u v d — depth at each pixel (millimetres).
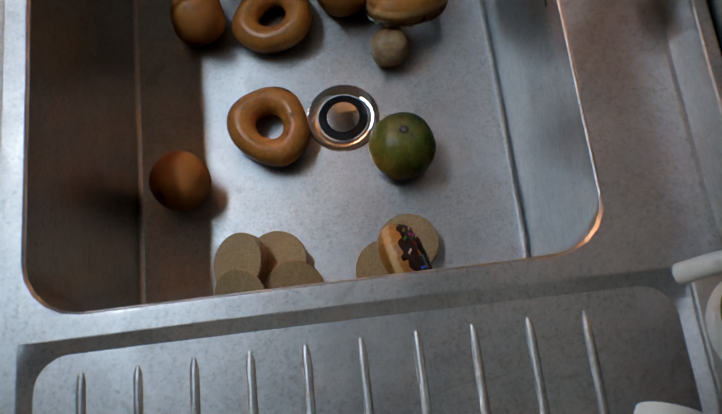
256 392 658
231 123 997
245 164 1022
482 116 1028
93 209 864
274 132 1034
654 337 659
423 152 959
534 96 871
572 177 764
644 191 691
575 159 749
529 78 884
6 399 660
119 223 936
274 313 672
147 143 1037
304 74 1058
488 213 987
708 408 638
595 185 700
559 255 677
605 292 672
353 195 1002
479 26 1068
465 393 651
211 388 661
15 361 669
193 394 658
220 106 1048
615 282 671
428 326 669
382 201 998
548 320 667
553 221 848
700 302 553
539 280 671
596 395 646
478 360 656
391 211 994
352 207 997
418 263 841
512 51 949
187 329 672
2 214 710
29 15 775
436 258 973
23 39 764
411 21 1012
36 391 667
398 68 1054
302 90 1051
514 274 673
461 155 1013
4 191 717
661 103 715
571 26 743
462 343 664
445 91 1041
